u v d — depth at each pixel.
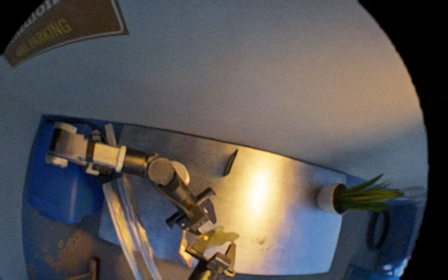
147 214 0.725
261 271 0.685
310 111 0.393
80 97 0.569
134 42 0.285
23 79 0.375
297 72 0.281
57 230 1.135
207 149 0.774
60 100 0.605
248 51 0.270
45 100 0.606
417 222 0.566
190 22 0.227
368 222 1.530
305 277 1.445
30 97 0.561
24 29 0.104
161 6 0.194
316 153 0.652
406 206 1.061
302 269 0.682
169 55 0.322
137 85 0.459
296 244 0.705
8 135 0.539
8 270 0.377
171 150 0.772
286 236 0.712
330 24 0.139
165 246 0.704
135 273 0.651
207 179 0.752
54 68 0.356
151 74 0.399
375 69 0.157
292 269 0.684
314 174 0.760
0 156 0.488
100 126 0.934
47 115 0.849
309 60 0.238
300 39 0.201
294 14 0.157
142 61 0.349
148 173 0.374
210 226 0.720
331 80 0.259
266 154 0.773
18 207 0.678
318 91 0.309
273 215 0.729
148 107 0.598
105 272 1.443
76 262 1.406
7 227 0.530
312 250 0.698
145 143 0.776
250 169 0.761
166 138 0.780
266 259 0.695
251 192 0.745
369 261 1.422
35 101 0.617
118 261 1.471
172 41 0.279
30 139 0.759
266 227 0.720
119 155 0.349
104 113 0.717
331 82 0.264
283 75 0.305
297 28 0.182
